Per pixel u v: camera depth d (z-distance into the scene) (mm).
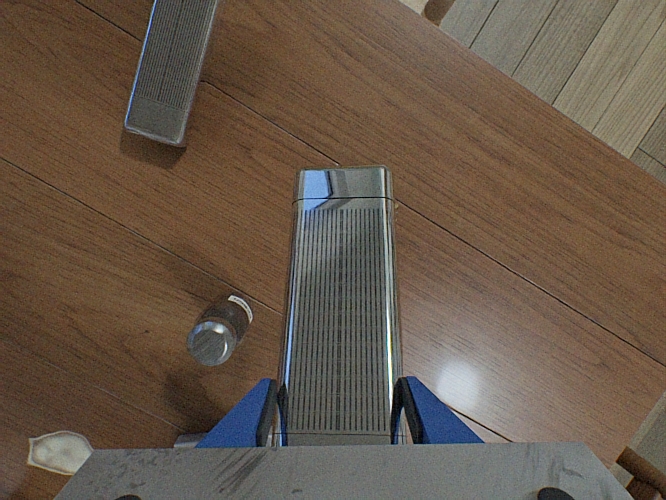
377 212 189
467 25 1068
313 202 194
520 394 411
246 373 391
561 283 398
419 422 130
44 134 351
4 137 349
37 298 369
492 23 1071
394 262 179
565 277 397
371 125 366
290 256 184
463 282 392
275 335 388
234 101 357
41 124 350
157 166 360
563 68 1098
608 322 406
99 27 342
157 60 325
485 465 76
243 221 371
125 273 371
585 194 387
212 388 391
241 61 353
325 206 192
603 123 1125
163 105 330
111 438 392
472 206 382
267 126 361
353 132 366
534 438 419
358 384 154
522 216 386
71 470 393
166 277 374
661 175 1155
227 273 377
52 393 382
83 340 377
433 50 361
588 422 420
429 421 127
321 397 153
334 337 163
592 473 74
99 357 380
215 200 367
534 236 390
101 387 384
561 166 382
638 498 548
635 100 1121
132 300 375
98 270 369
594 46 1095
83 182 358
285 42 353
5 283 366
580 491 70
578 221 390
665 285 405
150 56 324
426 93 366
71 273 368
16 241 362
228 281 378
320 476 74
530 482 72
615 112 1123
